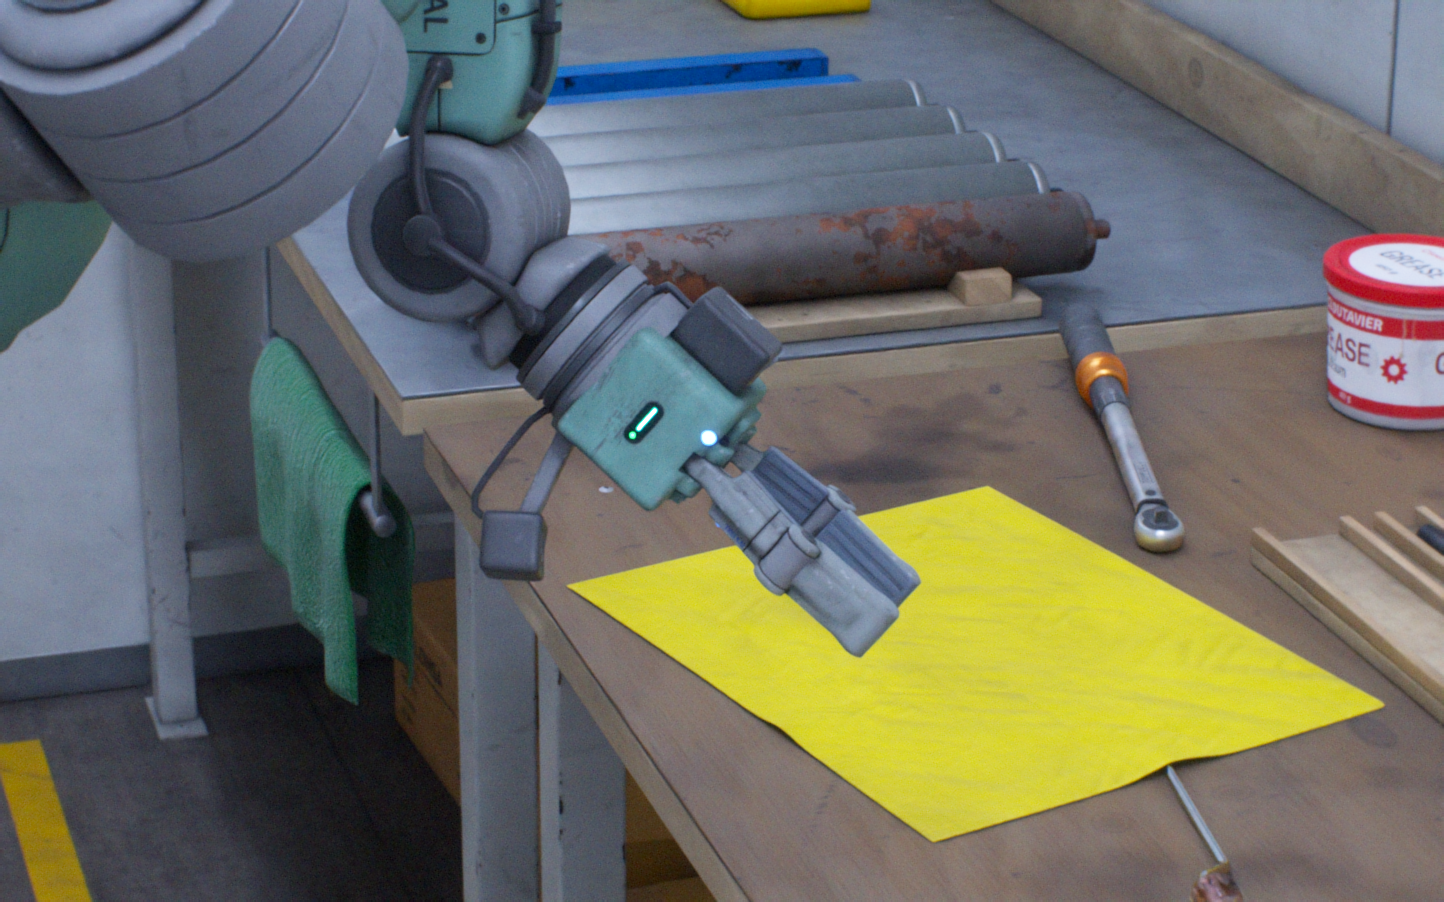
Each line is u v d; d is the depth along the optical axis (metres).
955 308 2.018
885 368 1.994
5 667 3.513
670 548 1.700
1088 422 1.873
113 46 0.928
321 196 0.984
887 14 2.750
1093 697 1.537
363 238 1.286
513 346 1.294
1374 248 1.900
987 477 1.794
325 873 3.188
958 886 1.371
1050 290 2.088
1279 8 2.352
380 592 2.150
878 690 1.542
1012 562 1.684
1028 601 1.639
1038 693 1.541
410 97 1.278
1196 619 1.620
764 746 1.491
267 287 2.312
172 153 0.954
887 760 1.476
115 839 3.244
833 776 1.464
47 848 3.222
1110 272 2.123
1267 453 1.831
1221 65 2.397
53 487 3.463
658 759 1.478
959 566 1.678
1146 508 1.719
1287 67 2.351
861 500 1.762
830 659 1.573
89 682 3.549
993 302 2.025
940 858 1.394
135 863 3.199
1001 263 2.043
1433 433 1.862
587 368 1.281
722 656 1.575
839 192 2.080
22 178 1.003
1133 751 1.481
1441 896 1.363
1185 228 2.212
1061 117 2.463
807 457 1.819
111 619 3.534
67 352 3.419
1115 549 1.703
